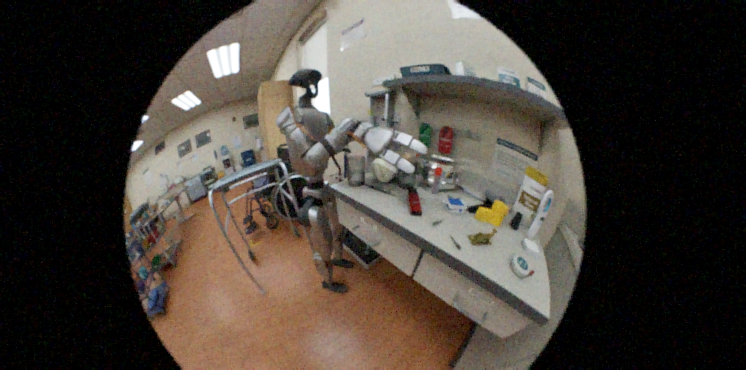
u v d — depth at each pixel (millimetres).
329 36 599
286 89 1432
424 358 494
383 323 748
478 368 180
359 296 934
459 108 400
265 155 2261
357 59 614
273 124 1600
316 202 661
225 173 3323
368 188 490
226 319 616
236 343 485
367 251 1199
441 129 494
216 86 1250
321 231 625
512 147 284
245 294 859
